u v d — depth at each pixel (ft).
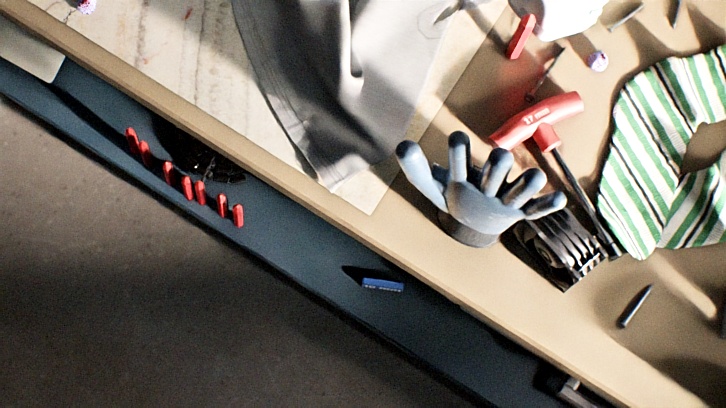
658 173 4.859
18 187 7.861
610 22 5.009
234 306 7.720
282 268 7.026
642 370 4.717
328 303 7.731
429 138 4.898
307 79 4.923
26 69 7.162
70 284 7.736
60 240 7.793
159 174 7.131
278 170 4.863
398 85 4.923
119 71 4.939
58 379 7.612
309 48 4.906
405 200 4.844
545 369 6.925
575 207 4.847
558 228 4.566
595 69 4.949
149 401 7.591
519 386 6.904
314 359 7.657
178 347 7.662
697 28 5.008
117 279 7.746
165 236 7.807
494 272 4.789
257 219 7.083
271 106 4.906
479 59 4.969
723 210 4.778
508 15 5.010
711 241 4.800
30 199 7.846
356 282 7.014
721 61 4.943
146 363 7.639
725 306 4.761
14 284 7.731
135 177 7.147
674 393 4.701
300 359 7.656
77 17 4.973
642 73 4.956
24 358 7.636
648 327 4.752
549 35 4.903
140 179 7.131
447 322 6.973
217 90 4.917
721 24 5.013
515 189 4.149
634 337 4.743
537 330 4.744
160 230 7.814
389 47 4.955
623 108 4.923
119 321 7.691
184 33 4.965
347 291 7.003
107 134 7.177
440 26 4.977
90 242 7.793
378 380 7.635
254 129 4.885
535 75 4.958
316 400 7.605
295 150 4.870
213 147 4.954
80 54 4.954
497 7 5.005
